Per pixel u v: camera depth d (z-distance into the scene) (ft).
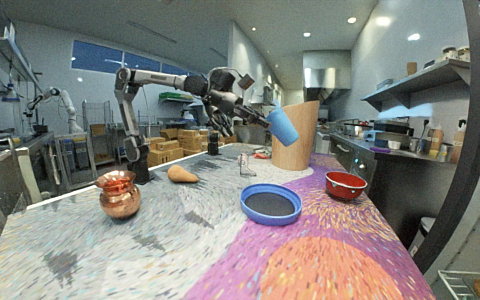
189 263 0.649
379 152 1.795
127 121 1.406
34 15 2.661
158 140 6.184
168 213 1.077
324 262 0.620
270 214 1.109
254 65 10.534
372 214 0.958
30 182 1.268
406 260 0.449
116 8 4.690
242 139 8.428
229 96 1.279
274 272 0.605
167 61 12.549
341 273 0.526
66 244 0.528
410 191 1.504
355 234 0.782
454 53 0.818
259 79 11.913
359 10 4.268
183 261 0.657
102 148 8.650
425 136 2.123
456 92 1.153
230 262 0.677
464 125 1.022
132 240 0.734
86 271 0.434
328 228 0.897
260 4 5.516
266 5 5.544
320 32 7.035
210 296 0.477
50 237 0.516
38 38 3.561
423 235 1.107
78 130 4.508
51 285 0.281
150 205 1.152
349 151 3.285
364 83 6.250
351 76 8.470
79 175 4.634
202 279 0.562
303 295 0.457
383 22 3.383
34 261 0.328
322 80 9.691
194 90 1.317
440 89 1.558
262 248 0.778
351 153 3.111
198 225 0.976
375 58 4.661
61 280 0.328
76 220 0.748
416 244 1.194
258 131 7.836
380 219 0.871
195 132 6.526
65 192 4.299
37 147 1.782
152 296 0.431
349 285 0.447
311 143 2.125
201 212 1.137
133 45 8.887
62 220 0.693
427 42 1.643
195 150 6.572
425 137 2.122
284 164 2.240
